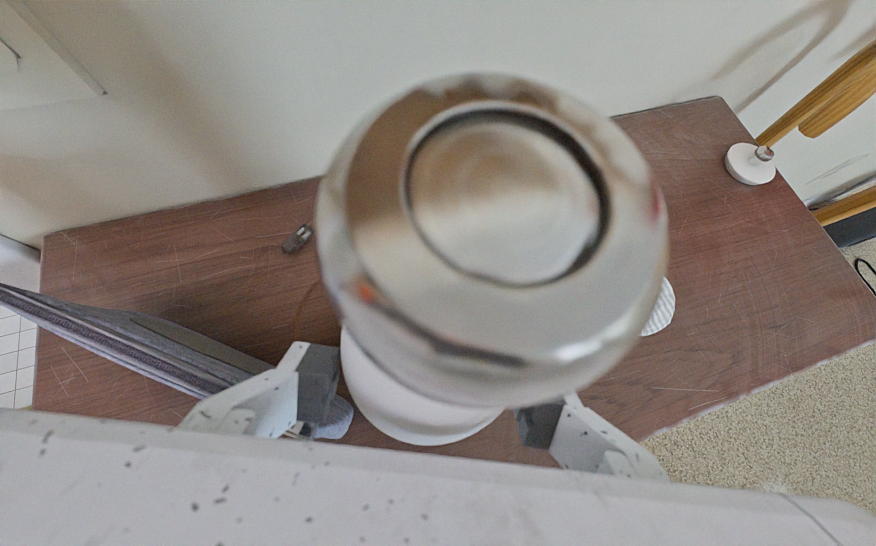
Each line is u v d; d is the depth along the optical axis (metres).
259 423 0.094
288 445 0.069
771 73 0.425
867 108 0.636
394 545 0.055
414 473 0.067
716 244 0.347
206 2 0.185
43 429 0.063
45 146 0.228
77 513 0.052
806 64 0.432
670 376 0.294
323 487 0.062
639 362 0.296
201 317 0.277
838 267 0.350
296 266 0.299
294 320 0.282
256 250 0.301
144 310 0.275
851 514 0.074
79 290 0.276
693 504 0.070
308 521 0.056
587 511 0.065
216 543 0.051
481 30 0.251
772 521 0.070
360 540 0.055
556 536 0.060
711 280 0.331
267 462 0.064
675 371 0.296
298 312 0.284
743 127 0.411
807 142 0.703
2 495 0.053
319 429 0.156
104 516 0.052
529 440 0.112
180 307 0.278
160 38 0.194
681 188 0.369
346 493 0.061
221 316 0.278
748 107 0.487
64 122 0.218
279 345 0.274
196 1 0.184
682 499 0.071
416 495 0.063
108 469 0.059
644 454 0.091
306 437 0.148
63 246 0.287
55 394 0.248
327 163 0.325
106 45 0.189
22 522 0.050
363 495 0.061
